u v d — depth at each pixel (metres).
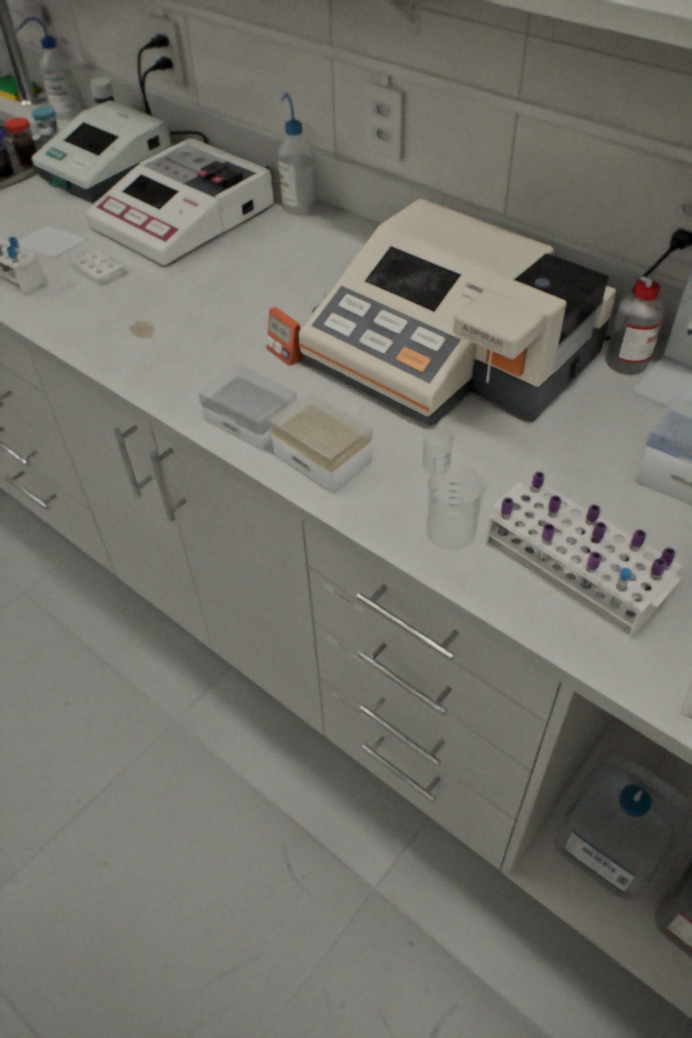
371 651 1.396
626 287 1.414
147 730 1.949
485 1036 1.526
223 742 1.924
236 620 1.735
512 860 1.544
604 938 1.521
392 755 1.620
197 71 1.799
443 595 1.080
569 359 1.275
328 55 1.538
